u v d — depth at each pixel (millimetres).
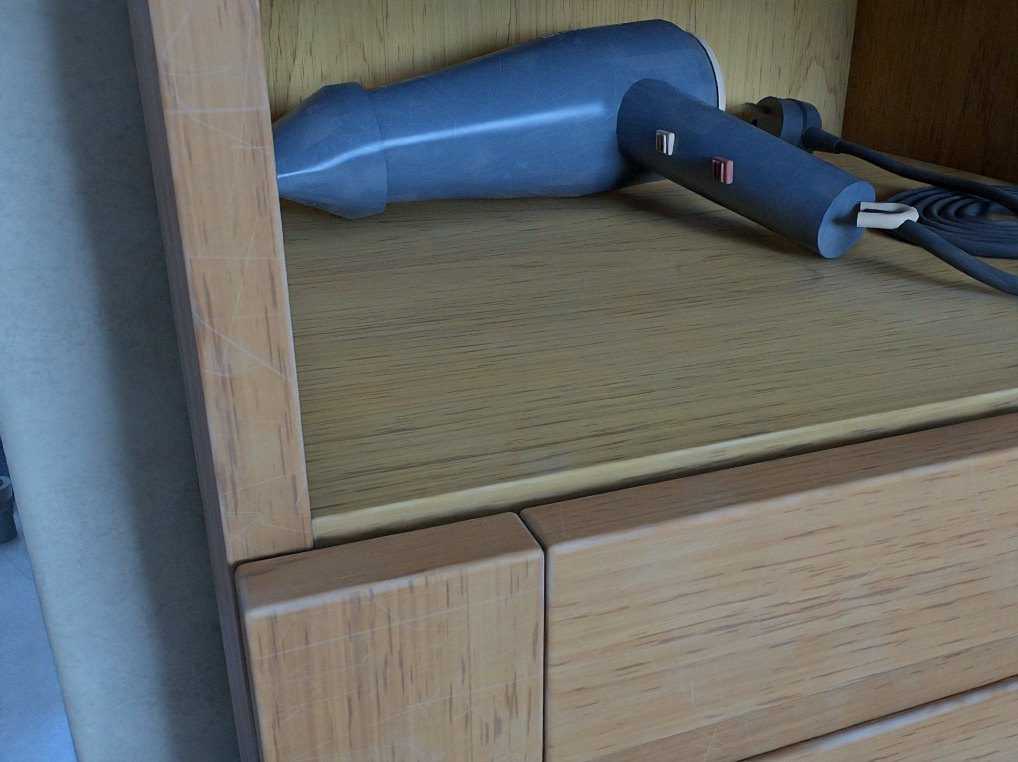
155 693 676
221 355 194
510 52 480
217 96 176
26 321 557
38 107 519
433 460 246
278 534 213
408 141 455
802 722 278
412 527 229
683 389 286
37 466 590
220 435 200
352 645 204
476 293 372
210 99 176
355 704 210
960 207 480
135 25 328
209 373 194
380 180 454
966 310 351
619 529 221
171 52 171
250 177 183
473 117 461
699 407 274
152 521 629
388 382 292
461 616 211
